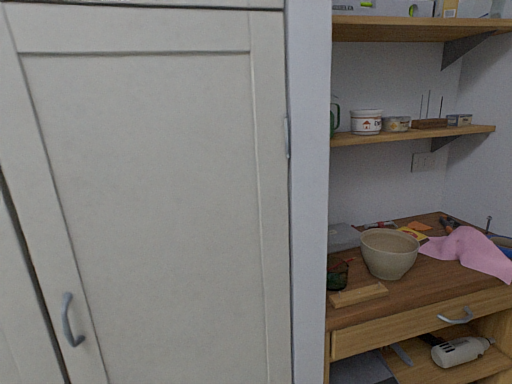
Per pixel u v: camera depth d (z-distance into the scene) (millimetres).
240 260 582
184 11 430
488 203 1051
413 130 971
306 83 512
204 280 572
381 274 803
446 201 1224
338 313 695
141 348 576
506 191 987
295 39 485
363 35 848
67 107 429
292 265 620
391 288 774
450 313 795
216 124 495
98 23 406
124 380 586
